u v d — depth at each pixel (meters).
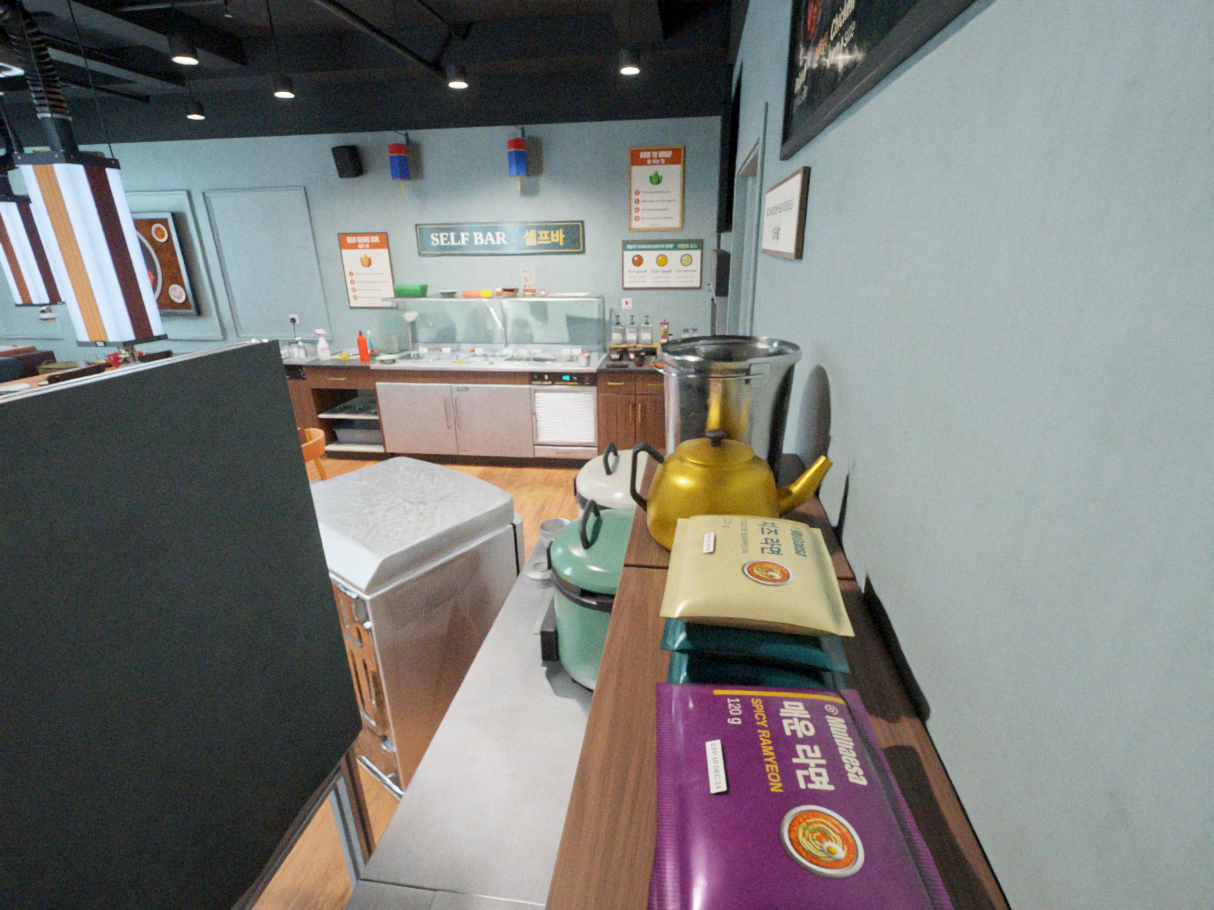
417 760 1.933
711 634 0.434
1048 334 0.290
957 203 0.396
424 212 5.042
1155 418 0.221
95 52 4.430
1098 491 0.250
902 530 0.476
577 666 1.247
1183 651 0.205
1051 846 0.273
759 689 0.373
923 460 0.438
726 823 0.286
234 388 0.823
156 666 0.722
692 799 0.304
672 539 0.624
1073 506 0.266
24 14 2.359
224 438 0.812
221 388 0.802
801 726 0.339
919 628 0.434
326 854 1.858
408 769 1.910
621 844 0.335
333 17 4.039
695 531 0.522
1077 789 0.257
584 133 4.649
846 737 0.337
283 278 5.436
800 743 0.328
